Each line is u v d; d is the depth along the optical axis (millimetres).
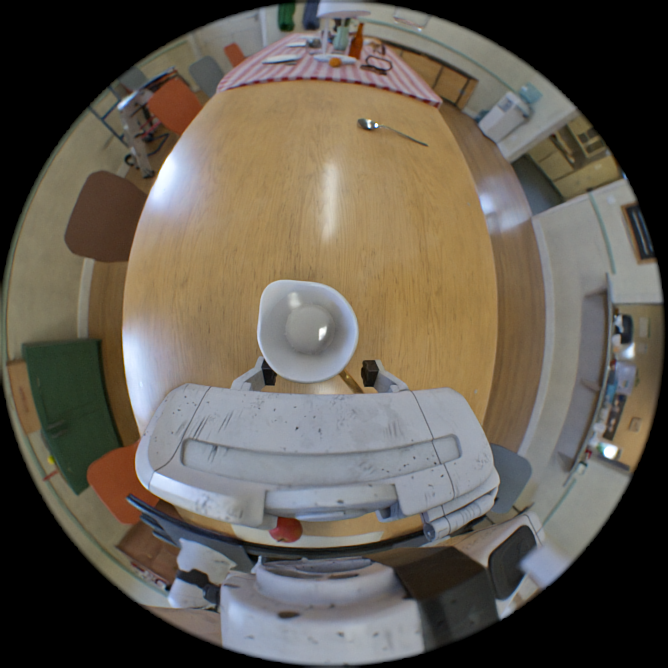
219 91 173
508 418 1188
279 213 231
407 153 245
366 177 240
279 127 216
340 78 198
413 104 239
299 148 225
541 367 1235
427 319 260
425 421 89
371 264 247
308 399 99
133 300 208
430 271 257
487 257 270
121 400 823
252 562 223
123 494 255
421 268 255
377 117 233
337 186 236
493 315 276
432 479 58
